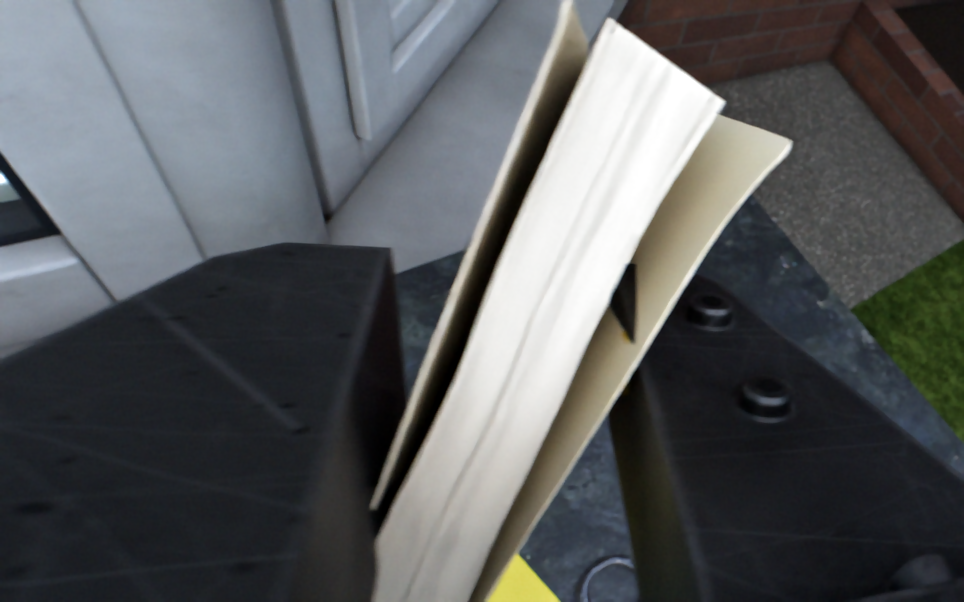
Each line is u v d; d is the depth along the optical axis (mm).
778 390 77
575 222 70
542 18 803
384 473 70
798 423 78
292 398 59
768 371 85
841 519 66
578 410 88
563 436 88
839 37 1965
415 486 72
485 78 726
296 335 66
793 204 1687
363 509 66
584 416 84
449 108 688
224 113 401
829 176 1804
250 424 55
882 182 1913
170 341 61
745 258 598
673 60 1537
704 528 60
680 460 66
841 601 57
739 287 581
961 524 71
